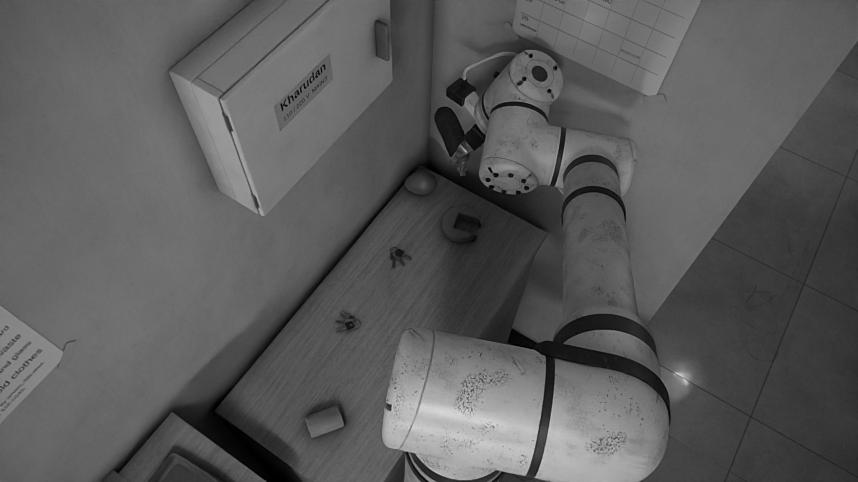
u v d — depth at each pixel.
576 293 0.772
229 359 1.336
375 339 1.454
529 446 0.595
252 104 0.829
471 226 1.611
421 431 0.605
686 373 2.294
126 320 0.978
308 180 1.252
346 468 1.312
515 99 1.104
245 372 1.434
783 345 2.357
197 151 0.928
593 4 1.135
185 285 1.068
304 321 1.472
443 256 1.566
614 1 1.107
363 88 1.062
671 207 1.393
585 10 1.153
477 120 1.240
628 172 1.062
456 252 1.573
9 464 0.911
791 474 2.127
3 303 0.762
